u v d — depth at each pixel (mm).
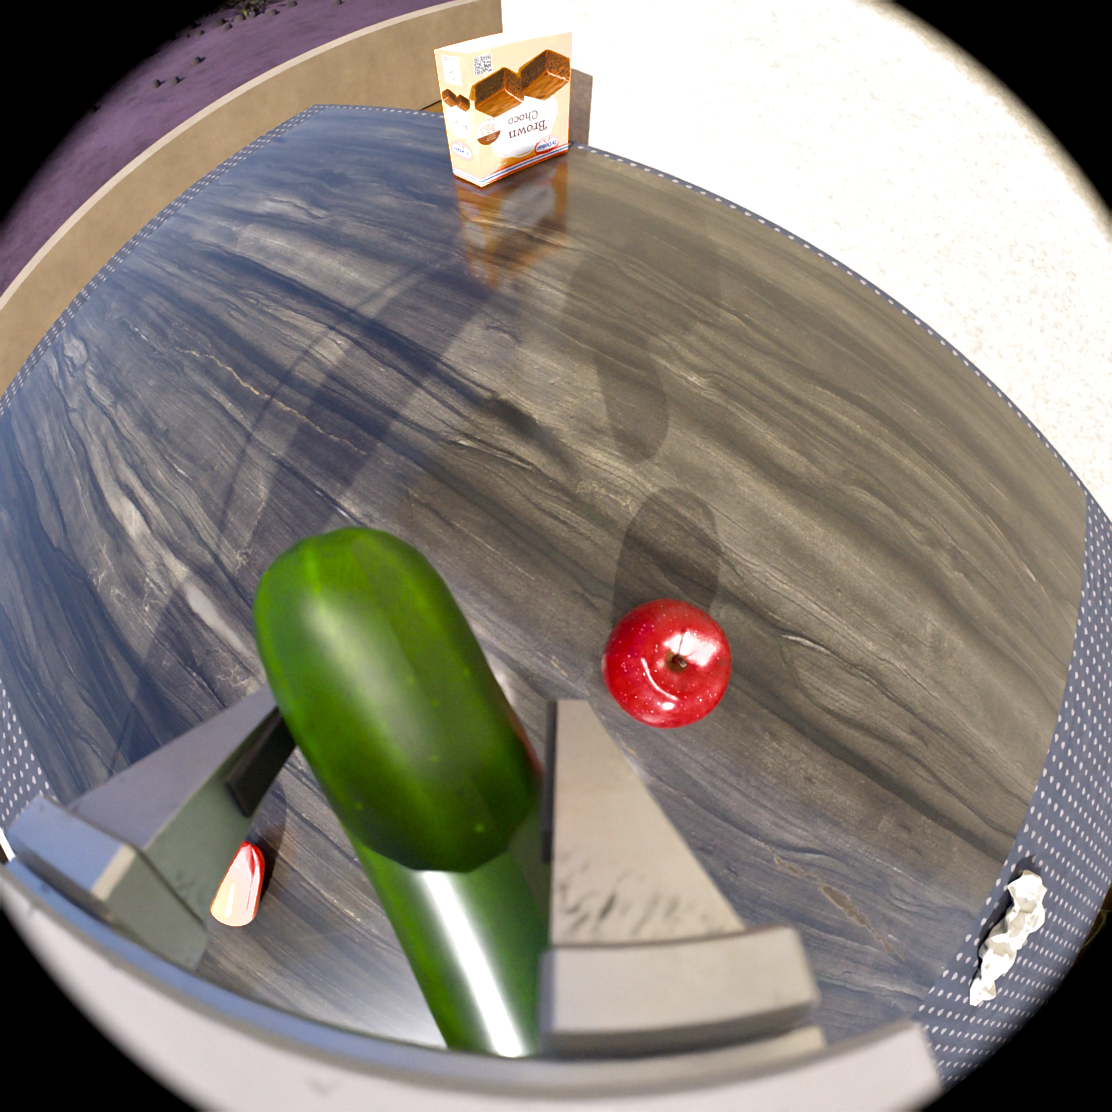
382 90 1543
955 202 318
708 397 368
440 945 65
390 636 68
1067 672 307
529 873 71
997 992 214
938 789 284
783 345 388
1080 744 287
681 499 343
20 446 361
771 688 308
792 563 332
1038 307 332
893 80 238
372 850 67
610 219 431
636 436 356
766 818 284
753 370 378
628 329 385
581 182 452
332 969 245
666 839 55
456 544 332
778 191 474
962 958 236
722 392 370
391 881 67
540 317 387
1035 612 324
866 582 329
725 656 238
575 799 63
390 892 68
